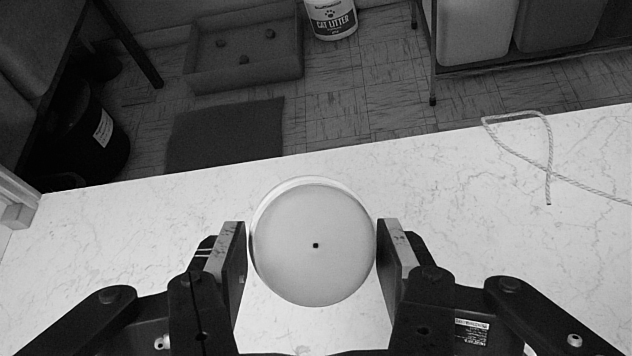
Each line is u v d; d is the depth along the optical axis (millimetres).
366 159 607
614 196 508
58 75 1263
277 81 1760
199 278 114
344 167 607
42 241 636
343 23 1772
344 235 134
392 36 1790
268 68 1702
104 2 1540
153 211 628
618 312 447
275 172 624
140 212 631
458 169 572
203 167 1592
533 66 1568
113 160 1610
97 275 587
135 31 1981
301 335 494
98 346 97
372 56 1749
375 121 1568
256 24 1931
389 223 152
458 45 1384
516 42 1444
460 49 1399
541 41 1386
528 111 610
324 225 134
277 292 135
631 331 436
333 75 1733
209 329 89
